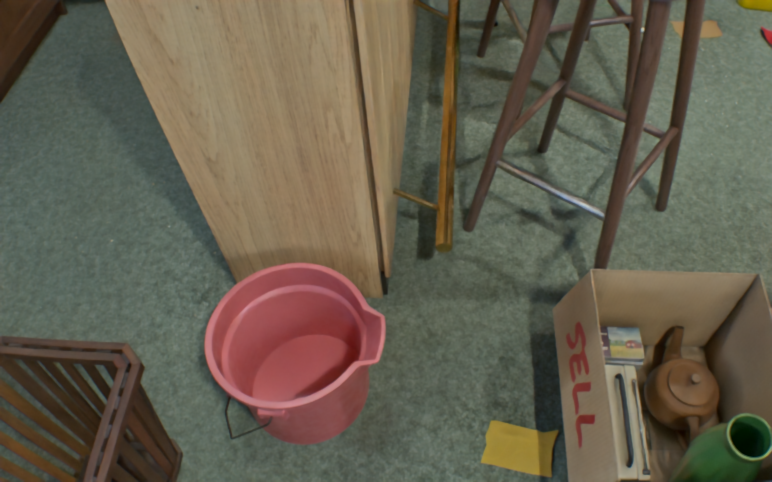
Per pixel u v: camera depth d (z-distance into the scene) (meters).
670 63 1.905
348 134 1.028
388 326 1.408
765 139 1.697
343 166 1.093
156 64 0.941
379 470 1.219
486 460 1.218
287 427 1.168
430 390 1.312
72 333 1.439
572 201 1.280
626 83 1.724
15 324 1.460
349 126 1.014
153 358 1.390
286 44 0.894
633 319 1.254
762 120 1.742
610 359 1.227
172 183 1.707
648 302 1.200
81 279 1.530
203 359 1.383
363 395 1.257
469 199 1.620
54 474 1.130
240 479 1.222
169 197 1.677
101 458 0.880
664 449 1.210
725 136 1.709
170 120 1.036
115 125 1.862
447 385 1.316
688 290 1.156
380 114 1.082
